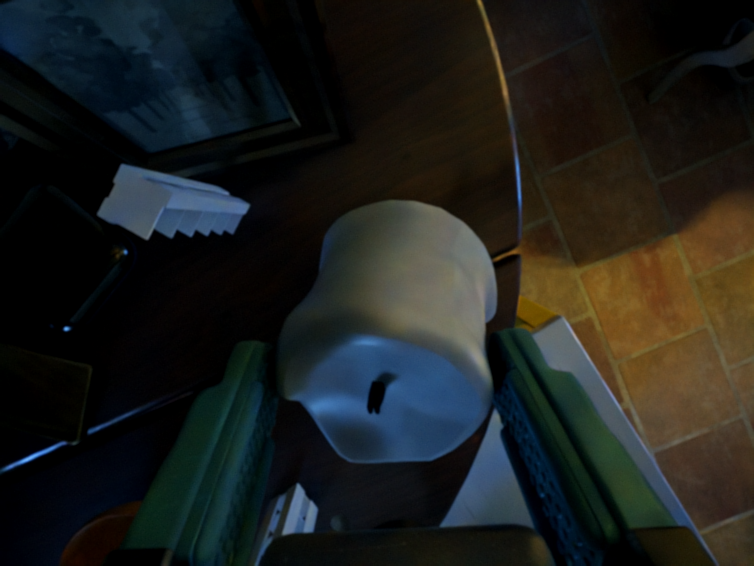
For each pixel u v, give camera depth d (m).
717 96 1.009
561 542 0.093
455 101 0.334
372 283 0.122
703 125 1.016
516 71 1.017
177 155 0.306
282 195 0.346
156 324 0.360
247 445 0.102
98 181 0.349
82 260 0.332
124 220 0.219
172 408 0.370
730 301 1.058
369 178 0.342
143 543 0.077
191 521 0.082
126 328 0.361
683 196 1.035
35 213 0.329
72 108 0.237
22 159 0.349
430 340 0.108
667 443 1.101
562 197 1.043
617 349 1.078
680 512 0.534
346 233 0.162
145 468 0.374
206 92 0.254
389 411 0.138
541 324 0.528
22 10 0.178
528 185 1.042
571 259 1.059
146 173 0.228
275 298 0.355
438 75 0.333
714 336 1.069
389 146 0.339
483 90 0.333
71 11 0.184
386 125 0.338
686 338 1.070
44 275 0.334
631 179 1.034
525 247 1.058
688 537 0.072
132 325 0.361
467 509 0.542
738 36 0.967
